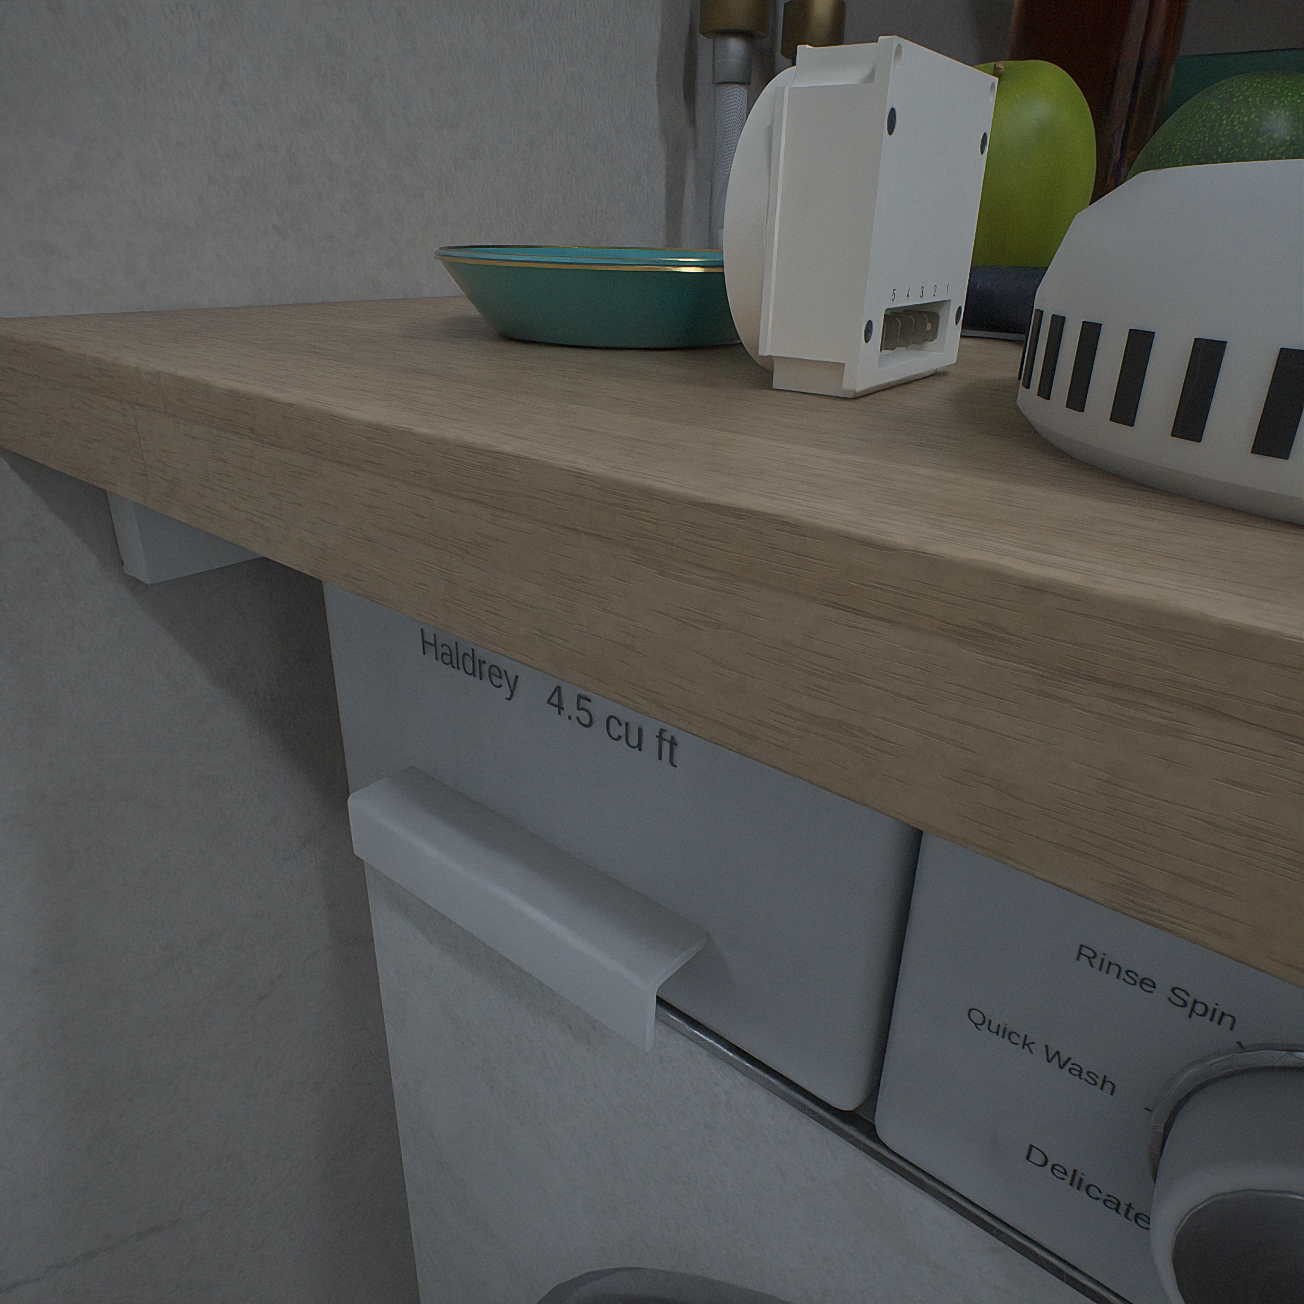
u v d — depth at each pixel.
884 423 0.167
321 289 0.366
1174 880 0.098
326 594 0.333
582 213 0.456
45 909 0.351
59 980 0.363
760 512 0.117
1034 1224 0.216
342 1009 0.483
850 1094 0.244
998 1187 0.220
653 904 0.267
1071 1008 0.193
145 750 0.364
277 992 0.447
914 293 0.195
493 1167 0.402
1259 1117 0.160
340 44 0.345
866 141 0.167
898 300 0.189
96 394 0.232
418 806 0.309
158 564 0.326
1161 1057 0.183
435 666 0.303
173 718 0.369
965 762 0.109
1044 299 0.150
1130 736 0.096
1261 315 0.110
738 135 0.462
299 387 0.187
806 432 0.158
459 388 0.191
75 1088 0.381
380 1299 0.576
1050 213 0.400
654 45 0.461
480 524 0.152
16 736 0.327
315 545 0.187
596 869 0.281
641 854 0.266
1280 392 0.109
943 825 0.114
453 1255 0.461
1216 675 0.089
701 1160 0.303
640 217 0.487
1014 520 0.113
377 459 0.165
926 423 0.168
